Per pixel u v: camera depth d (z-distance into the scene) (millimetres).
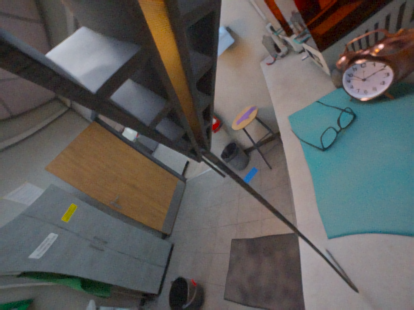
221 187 2103
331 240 240
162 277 1777
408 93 265
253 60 1251
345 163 297
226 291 1117
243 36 1117
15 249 1018
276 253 1044
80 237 1326
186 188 2908
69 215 1332
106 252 1442
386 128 259
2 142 1382
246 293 996
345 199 259
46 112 1778
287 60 844
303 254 264
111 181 2029
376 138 265
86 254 1299
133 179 2293
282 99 648
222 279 1228
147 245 1805
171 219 2462
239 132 1889
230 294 1076
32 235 1089
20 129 1528
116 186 2054
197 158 85
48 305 1223
